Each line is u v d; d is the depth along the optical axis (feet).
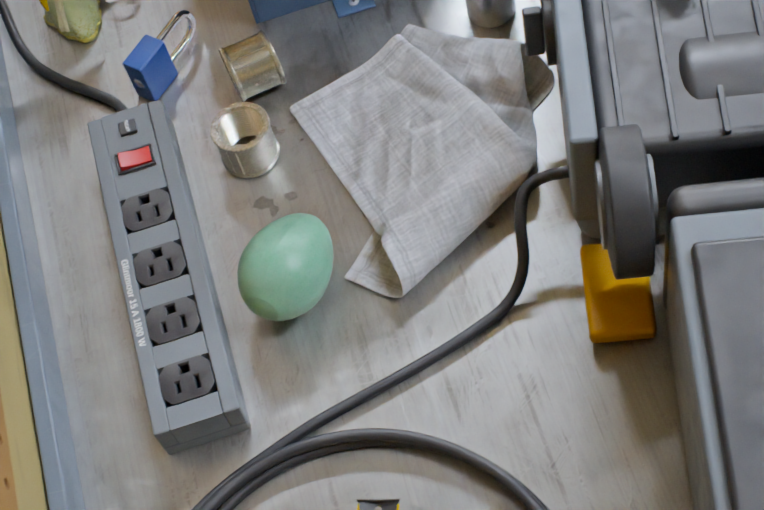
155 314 3.021
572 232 3.100
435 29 3.446
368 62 3.409
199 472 2.945
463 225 3.074
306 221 3.031
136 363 3.100
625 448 2.831
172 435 2.903
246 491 2.883
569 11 2.866
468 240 3.130
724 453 2.314
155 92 3.438
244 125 3.323
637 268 2.665
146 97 3.464
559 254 3.078
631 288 2.947
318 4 3.543
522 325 3.004
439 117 3.239
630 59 2.847
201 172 3.335
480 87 3.277
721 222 2.553
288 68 3.454
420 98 3.304
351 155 3.283
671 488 2.775
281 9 3.520
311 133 3.333
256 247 2.980
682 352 2.592
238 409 2.888
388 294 3.078
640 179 2.594
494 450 2.871
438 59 3.365
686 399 2.607
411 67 3.352
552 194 3.157
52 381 3.011
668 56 2.837
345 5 3.515
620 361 2.928
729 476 2.291
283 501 2.884
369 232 3.180
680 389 2.720
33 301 3.074
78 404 3.070
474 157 3.135
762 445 2.304
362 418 2.951
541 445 2.861
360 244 3.167
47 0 3.542
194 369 2.939
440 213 3.074
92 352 3.131
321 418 2.937
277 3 3.499
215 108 3.426
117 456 2.993
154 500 2.929
